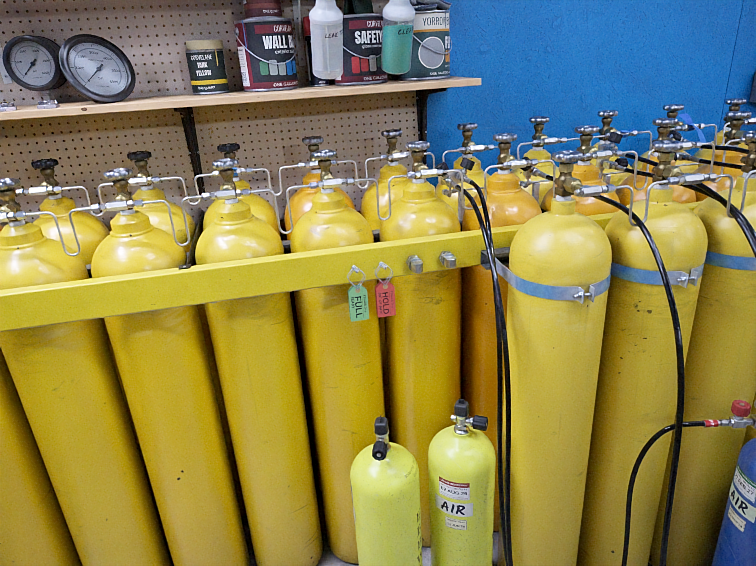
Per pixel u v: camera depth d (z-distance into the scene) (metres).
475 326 1.664
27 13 1.537
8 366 1.386
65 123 1.658
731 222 1.320
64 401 1.402
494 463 1.455
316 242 1.413
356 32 1.582
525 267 1.256
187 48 1.574
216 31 1.656
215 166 1.355
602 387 1.467
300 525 1.742
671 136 1.694
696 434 1.540
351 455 1.671
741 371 1.437
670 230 1.250
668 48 1.997
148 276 1.286
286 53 1.578
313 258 1.358
